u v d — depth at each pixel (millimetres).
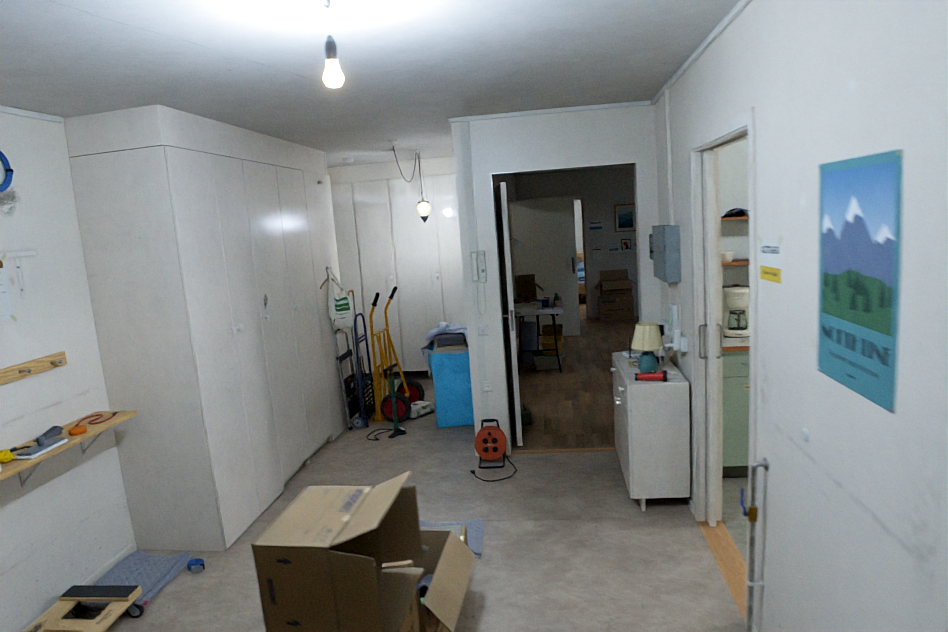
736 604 2662
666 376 3482
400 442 5103
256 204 4079
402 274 6929
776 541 2153
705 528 3333
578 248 14179
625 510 3632
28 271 2891
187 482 3425
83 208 3220
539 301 7443
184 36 2108
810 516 1840
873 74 1336
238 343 3753
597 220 10218
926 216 1180
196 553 3465
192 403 3336
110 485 3373
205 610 2905
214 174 3564
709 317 3148
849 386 1553
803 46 1696
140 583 3133
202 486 3418
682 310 3607
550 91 3599
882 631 1408
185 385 3323
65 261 3135
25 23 1808
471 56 2712
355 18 2098
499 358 4527
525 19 2250
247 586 3099
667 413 3490
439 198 6736
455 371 5331
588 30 2437
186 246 3250
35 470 2862
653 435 3521
